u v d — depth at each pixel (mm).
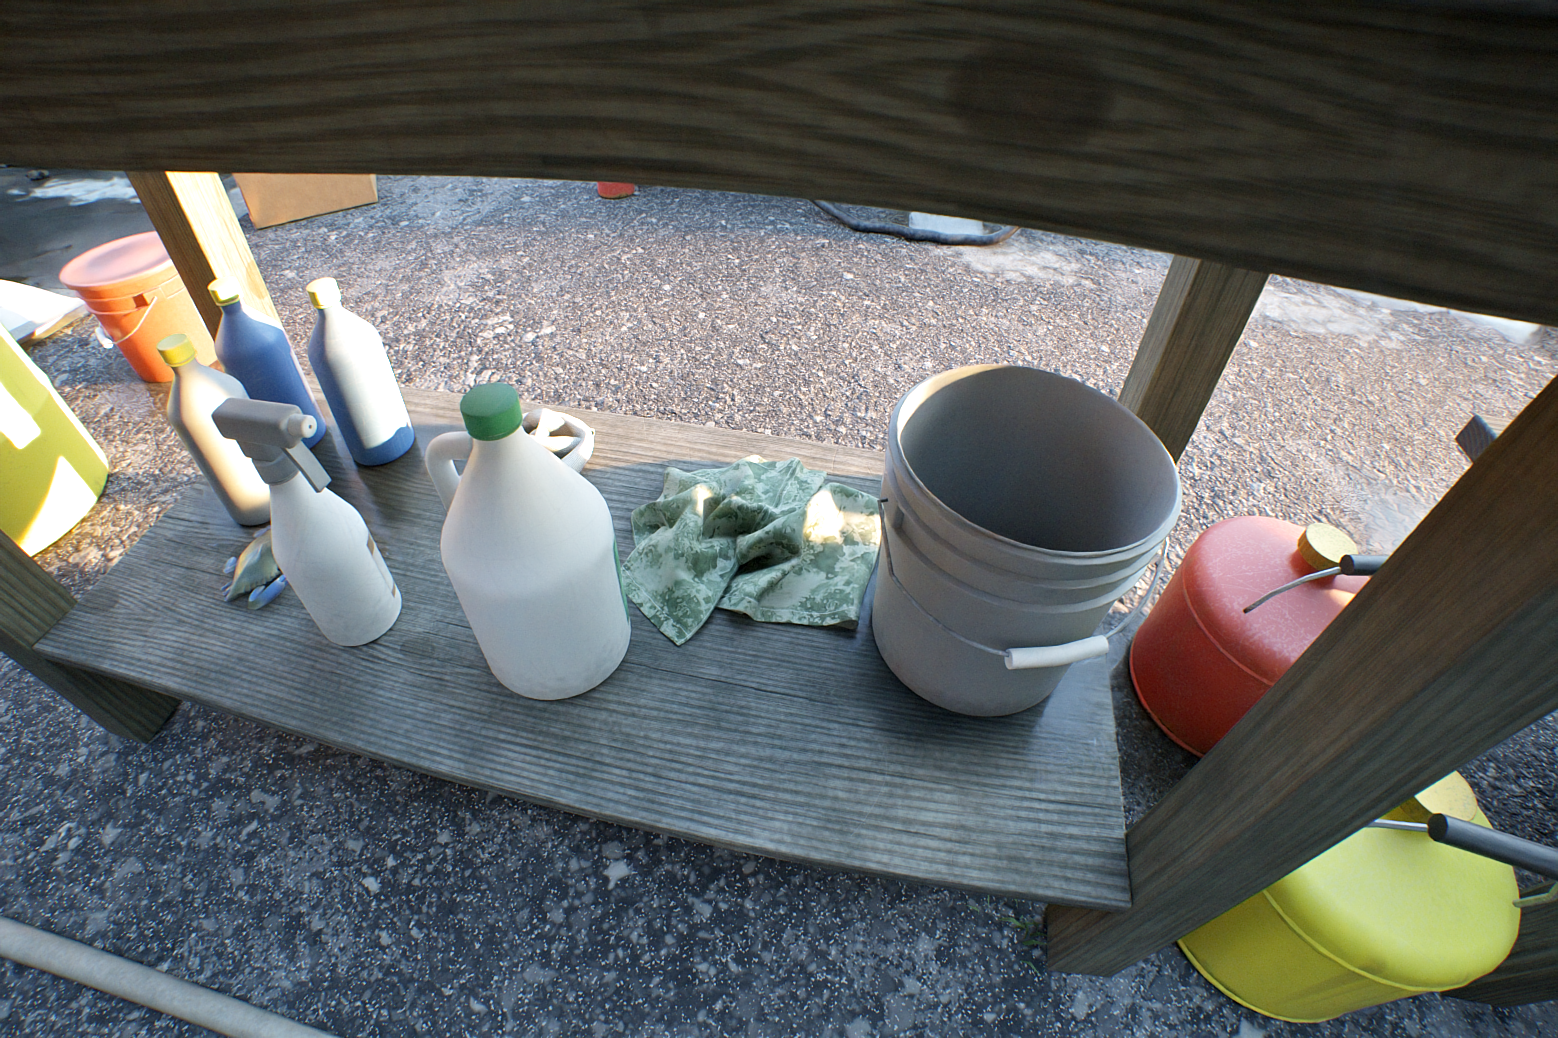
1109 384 1439
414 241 1835
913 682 667
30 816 750
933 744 642
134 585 730
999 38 181
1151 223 207
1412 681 300
